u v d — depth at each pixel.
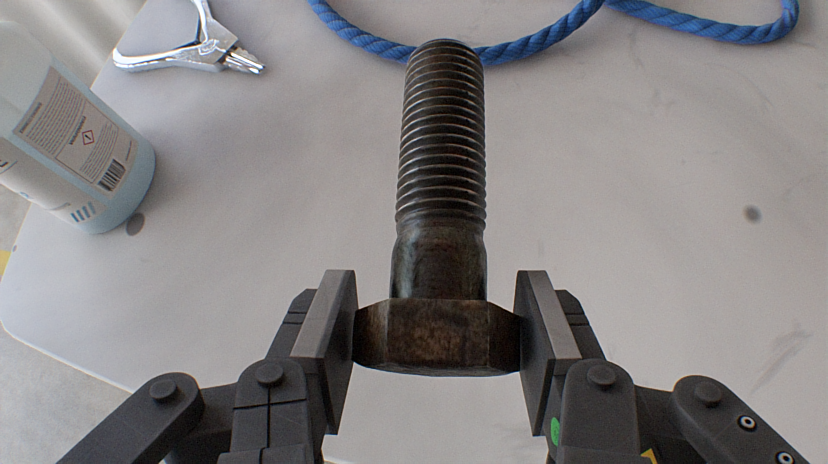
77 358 0.205
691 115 0.193
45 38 1.029
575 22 0.211
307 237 0.205
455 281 0.102
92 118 0.191
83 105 0.185
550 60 0.219
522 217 0.189
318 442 0.083
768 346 0.150
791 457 0.054
